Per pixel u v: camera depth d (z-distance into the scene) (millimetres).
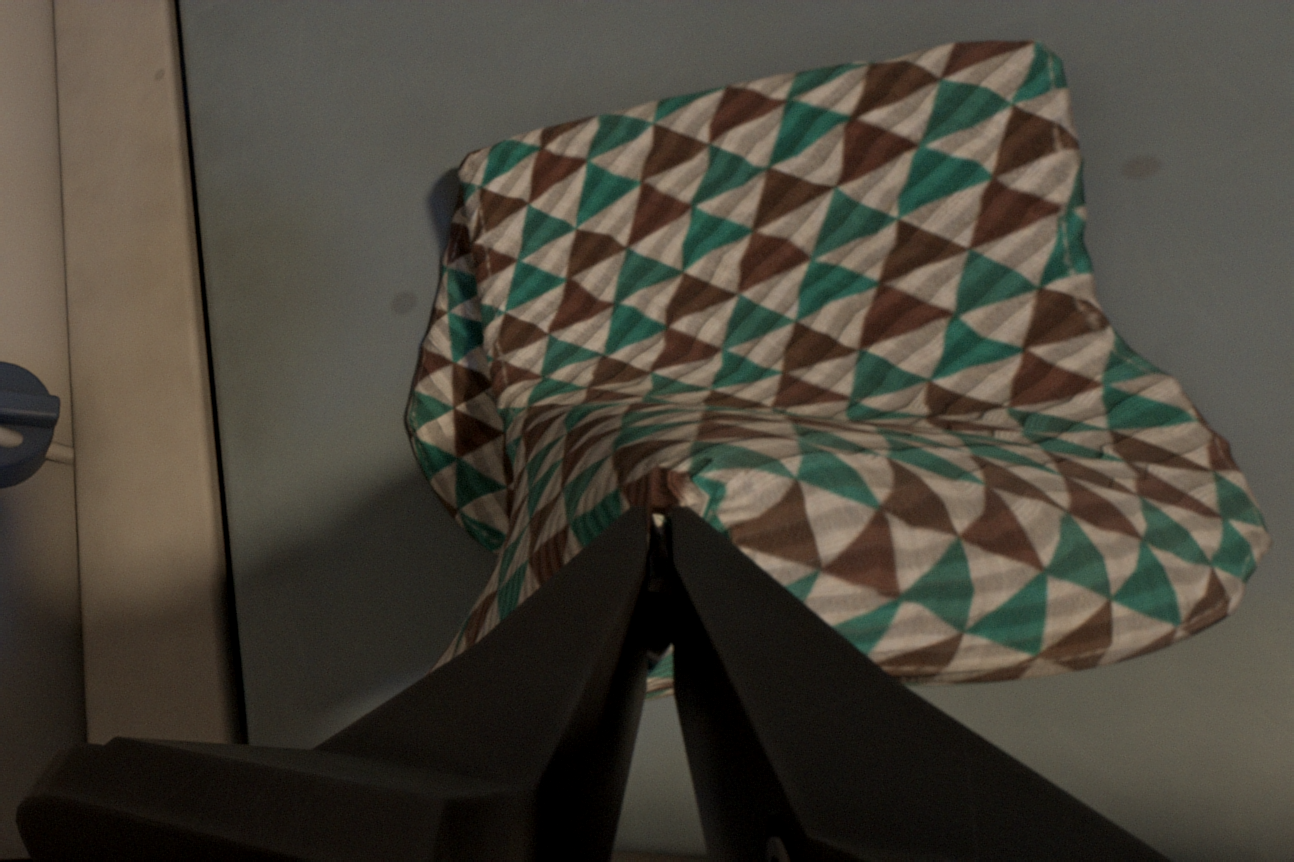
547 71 215
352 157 246
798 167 169
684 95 184
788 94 171
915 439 121
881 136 161
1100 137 152
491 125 222
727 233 177
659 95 198
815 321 166
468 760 66
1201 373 140
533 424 171
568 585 86
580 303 192
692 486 97
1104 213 150
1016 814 50
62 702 279
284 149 262
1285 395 134
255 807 51
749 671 68
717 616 75
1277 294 136
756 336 172
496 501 201
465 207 207
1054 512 111
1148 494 122
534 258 198
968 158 154
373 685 216
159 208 290
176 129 293
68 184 321
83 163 318
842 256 165
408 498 219
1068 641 110
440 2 237
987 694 148
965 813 51
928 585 104
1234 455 136
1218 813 131
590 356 188
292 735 227
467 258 216
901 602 104
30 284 319
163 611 260
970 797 52
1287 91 139
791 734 60
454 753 67
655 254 185
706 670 76
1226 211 141
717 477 97
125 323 291
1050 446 131
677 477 99
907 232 159
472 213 206
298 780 51
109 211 305
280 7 272
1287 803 127
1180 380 141
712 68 192
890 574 103
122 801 54
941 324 155
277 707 231
